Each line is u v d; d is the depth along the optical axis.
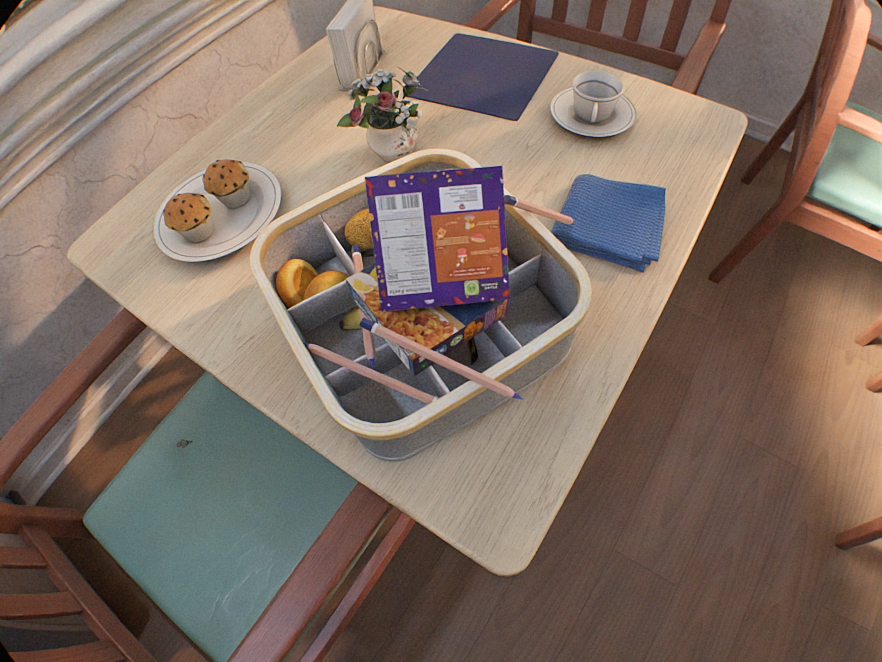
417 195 0.433
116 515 0.796
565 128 0.798
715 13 1.054
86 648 0.553
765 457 1.210
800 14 1.365
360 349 0.607
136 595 1.138
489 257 0.452
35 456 1.225
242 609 0.714
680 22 1.128
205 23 1.085
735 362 1.350
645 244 0.638
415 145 0.800
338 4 1.416
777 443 1.225
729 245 1.555
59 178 0.978
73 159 0.986
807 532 1.107
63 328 1.154
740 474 1.195
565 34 1.309
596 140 0.779
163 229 0.721
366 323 0.456
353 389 0.551
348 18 0.796
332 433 0.561
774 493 1.163
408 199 0.433
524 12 1.307
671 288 0.630
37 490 1.265
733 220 1.607
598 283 0.640
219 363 0.618
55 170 0.961
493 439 0.545
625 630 1.043
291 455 0.835
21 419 0.665
